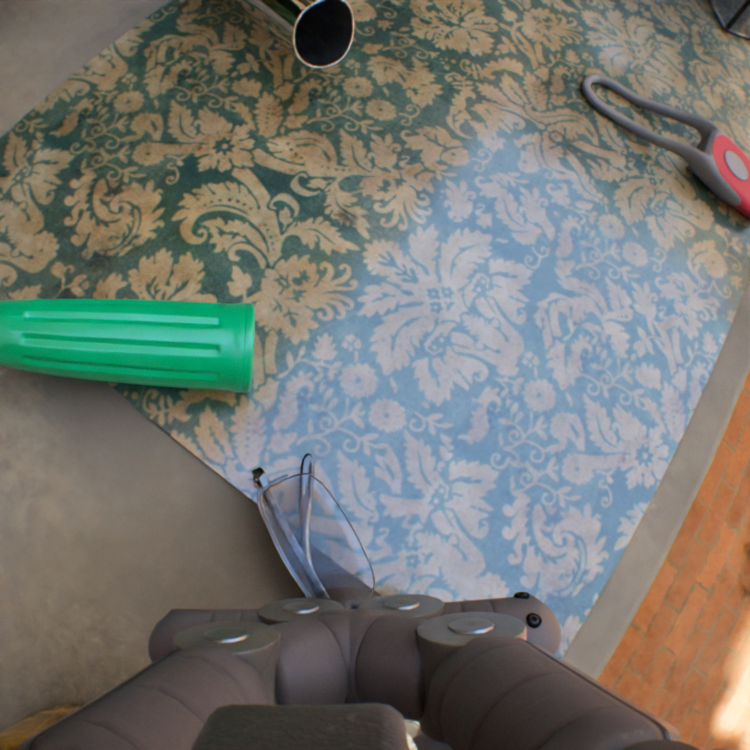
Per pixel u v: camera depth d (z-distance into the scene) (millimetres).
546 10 318
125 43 266
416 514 227
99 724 72
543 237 270
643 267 276
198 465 220
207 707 88
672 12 345
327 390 235
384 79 281
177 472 218
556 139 288
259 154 258
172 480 217
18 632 192
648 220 284
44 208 236
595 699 77
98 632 198
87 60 261
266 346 235
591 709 74
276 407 230
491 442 240
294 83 272
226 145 257
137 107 256
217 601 208
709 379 267
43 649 192
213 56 270
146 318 198
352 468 228
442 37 296
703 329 272
